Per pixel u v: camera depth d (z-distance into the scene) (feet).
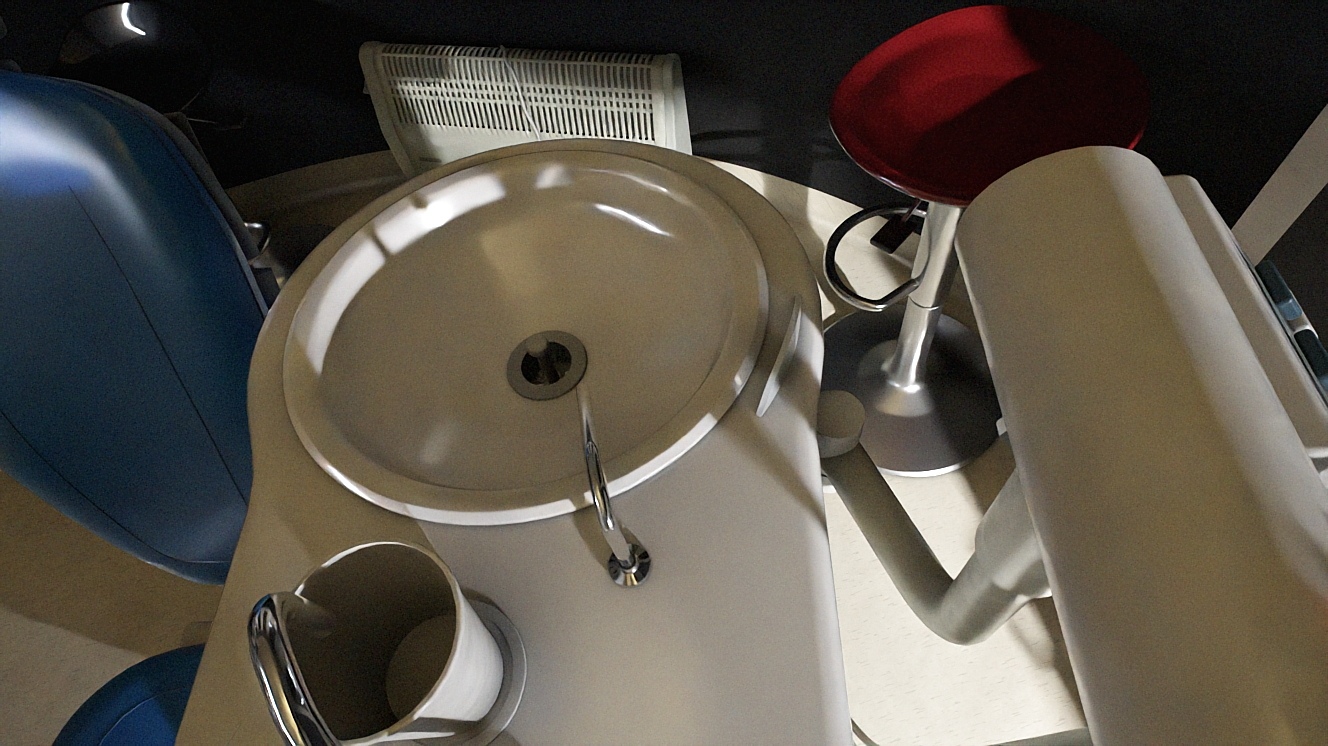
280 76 5.671
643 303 1.528
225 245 2.084
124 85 4.651
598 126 5.045
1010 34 3.197
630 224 1.557
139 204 1.919
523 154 1.573
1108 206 0.687
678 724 0.961
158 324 2.117
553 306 1.594
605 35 5.162
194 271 2.021
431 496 1.162
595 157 1.537
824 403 1.906
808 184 5.469
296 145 6.203
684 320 1.446
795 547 1.067
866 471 1.904
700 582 1.058
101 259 2.025
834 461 1.942
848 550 4.339
